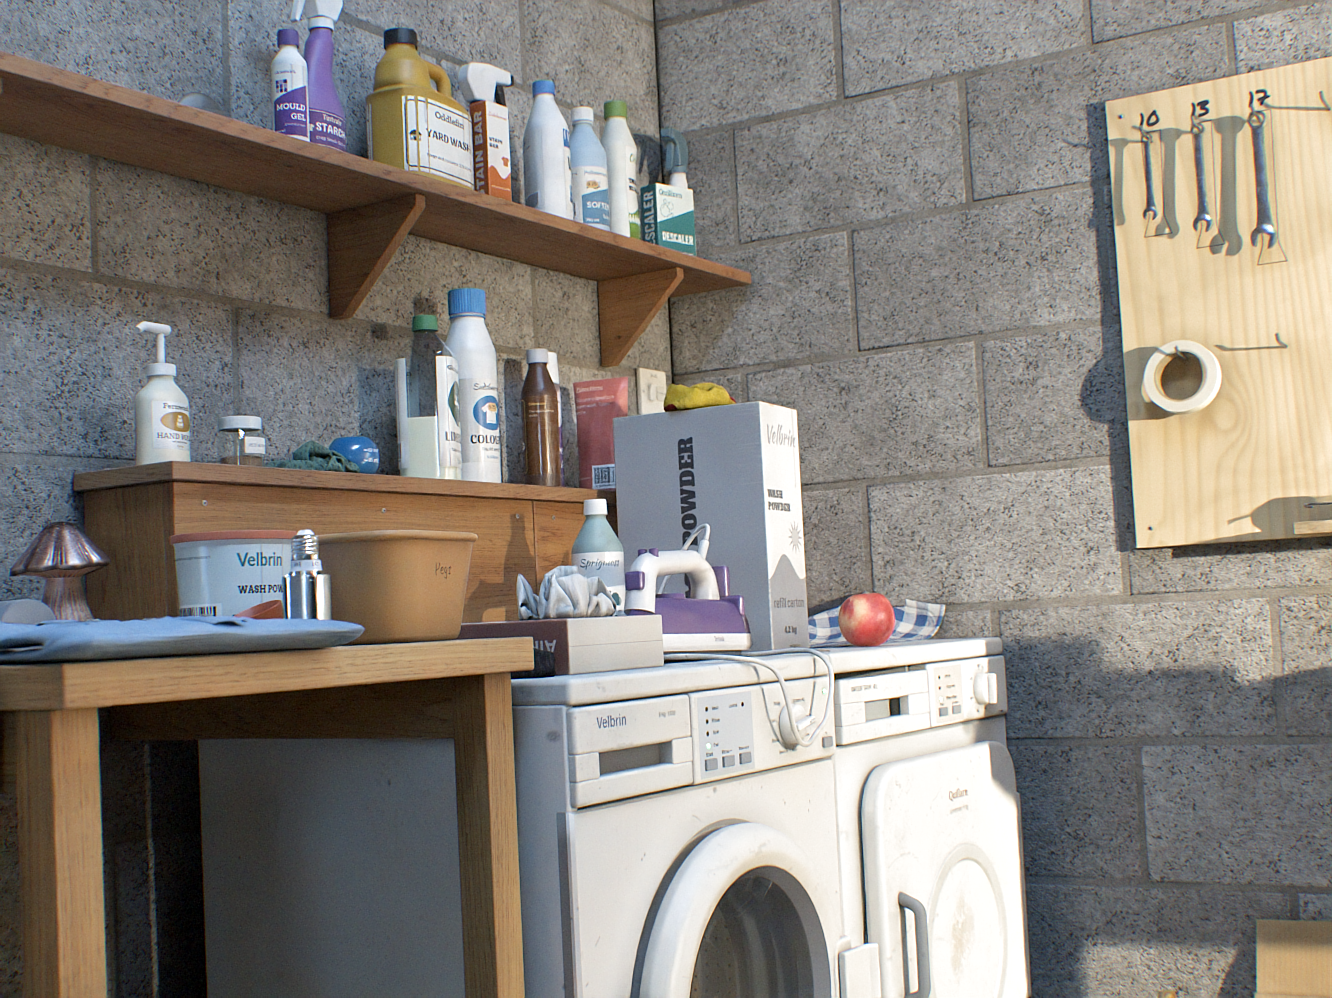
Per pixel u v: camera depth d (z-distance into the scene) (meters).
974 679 2.639
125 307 2.085
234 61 2.275
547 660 1.816
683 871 1.864
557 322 2.870
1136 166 2.702
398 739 1.851
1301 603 2.568
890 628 2.515
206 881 2.001
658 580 2.548
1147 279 2.687
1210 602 2.641
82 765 1.282
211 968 1.993
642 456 2.569
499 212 2.446
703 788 1.948
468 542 1.735
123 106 1.874
